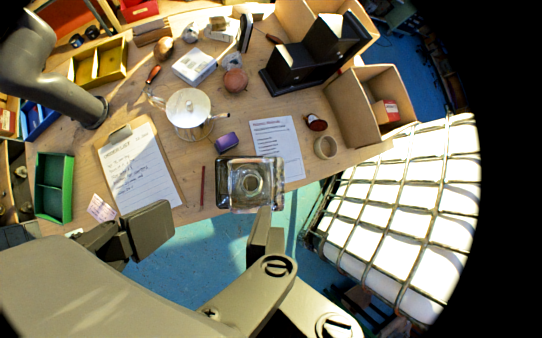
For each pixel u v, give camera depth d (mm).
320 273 1303
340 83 357
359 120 351
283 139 430
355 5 320
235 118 426
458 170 303
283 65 334
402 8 930
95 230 63
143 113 413
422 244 356
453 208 295
